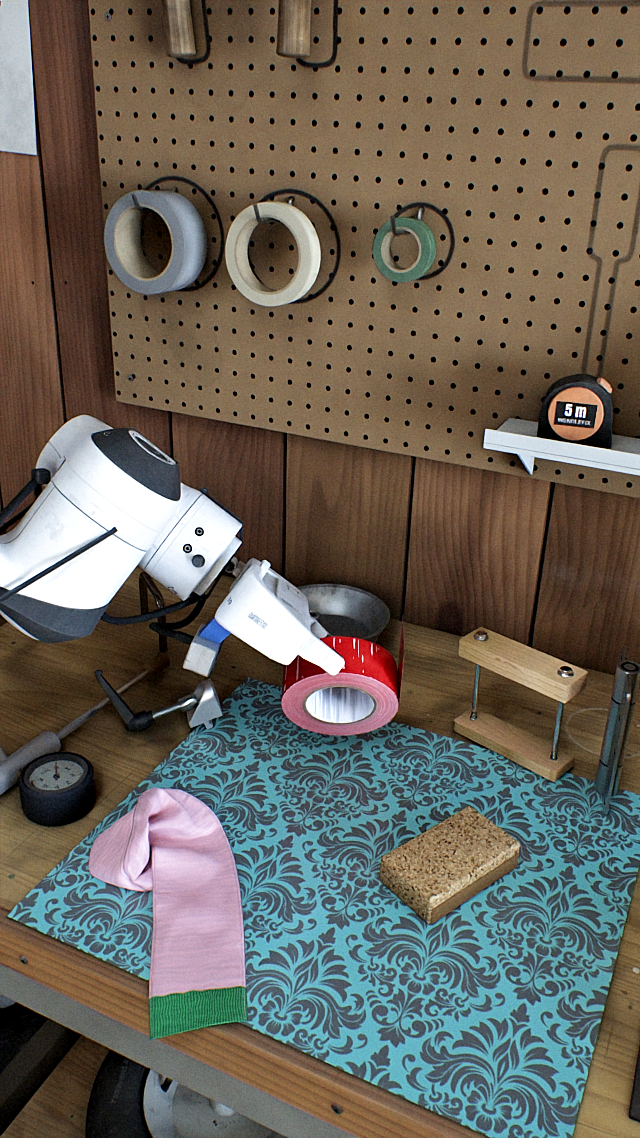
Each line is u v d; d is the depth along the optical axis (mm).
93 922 770
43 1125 1304
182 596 860
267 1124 794
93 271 1232
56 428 1364
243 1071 693
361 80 968
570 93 890
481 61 913
